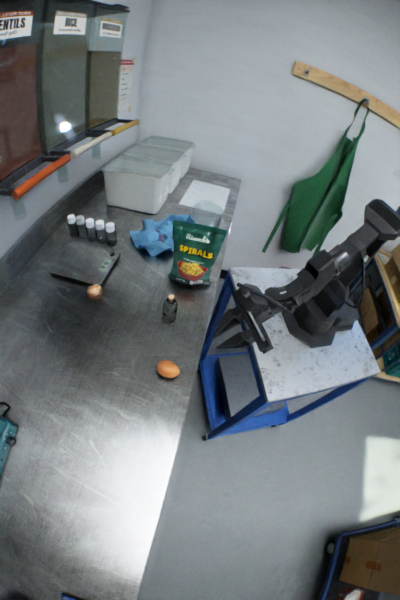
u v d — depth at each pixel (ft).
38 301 2.199
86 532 1.134
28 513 1.083
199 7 1.961
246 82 3.078
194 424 4.509
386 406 5.236
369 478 4.013
